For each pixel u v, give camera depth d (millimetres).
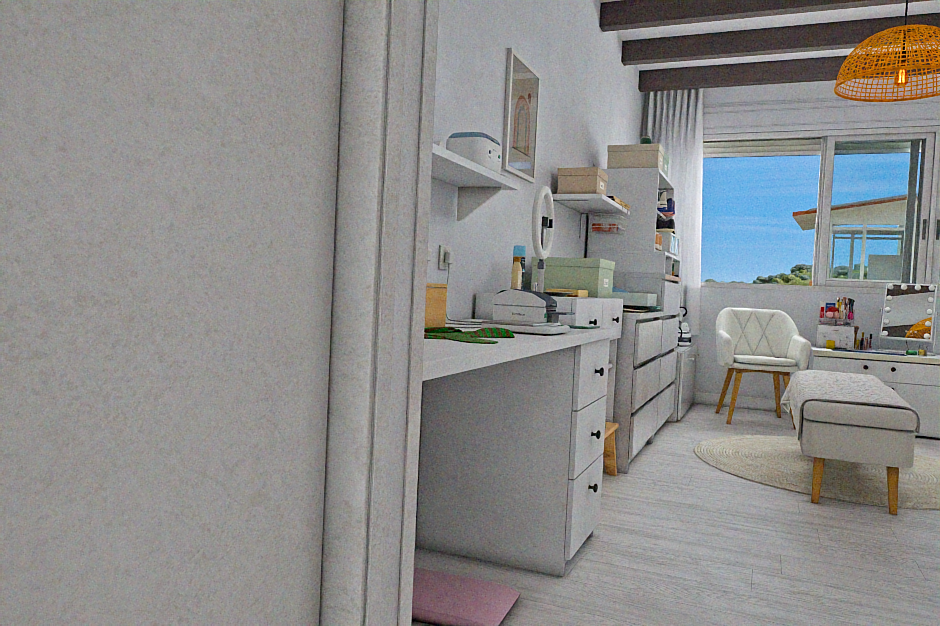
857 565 2393
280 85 629
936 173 5194
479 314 2758
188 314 545
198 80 541
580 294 2969
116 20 472
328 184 705
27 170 422
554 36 3554
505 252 3083
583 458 2261
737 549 2492
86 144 456
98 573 484
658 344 4063
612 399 3448
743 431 4722
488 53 2776
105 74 466
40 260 432
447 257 2479
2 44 404
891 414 2972
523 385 2219
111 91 471
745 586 2174
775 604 2055
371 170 707
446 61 2436
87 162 458
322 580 738
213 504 582
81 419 465
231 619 611
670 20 4236
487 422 2268
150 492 521
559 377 2174
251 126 598
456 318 2640
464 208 2538
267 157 619
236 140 582
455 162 2037
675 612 1973
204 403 566
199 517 568
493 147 2362
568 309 2621
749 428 4842
